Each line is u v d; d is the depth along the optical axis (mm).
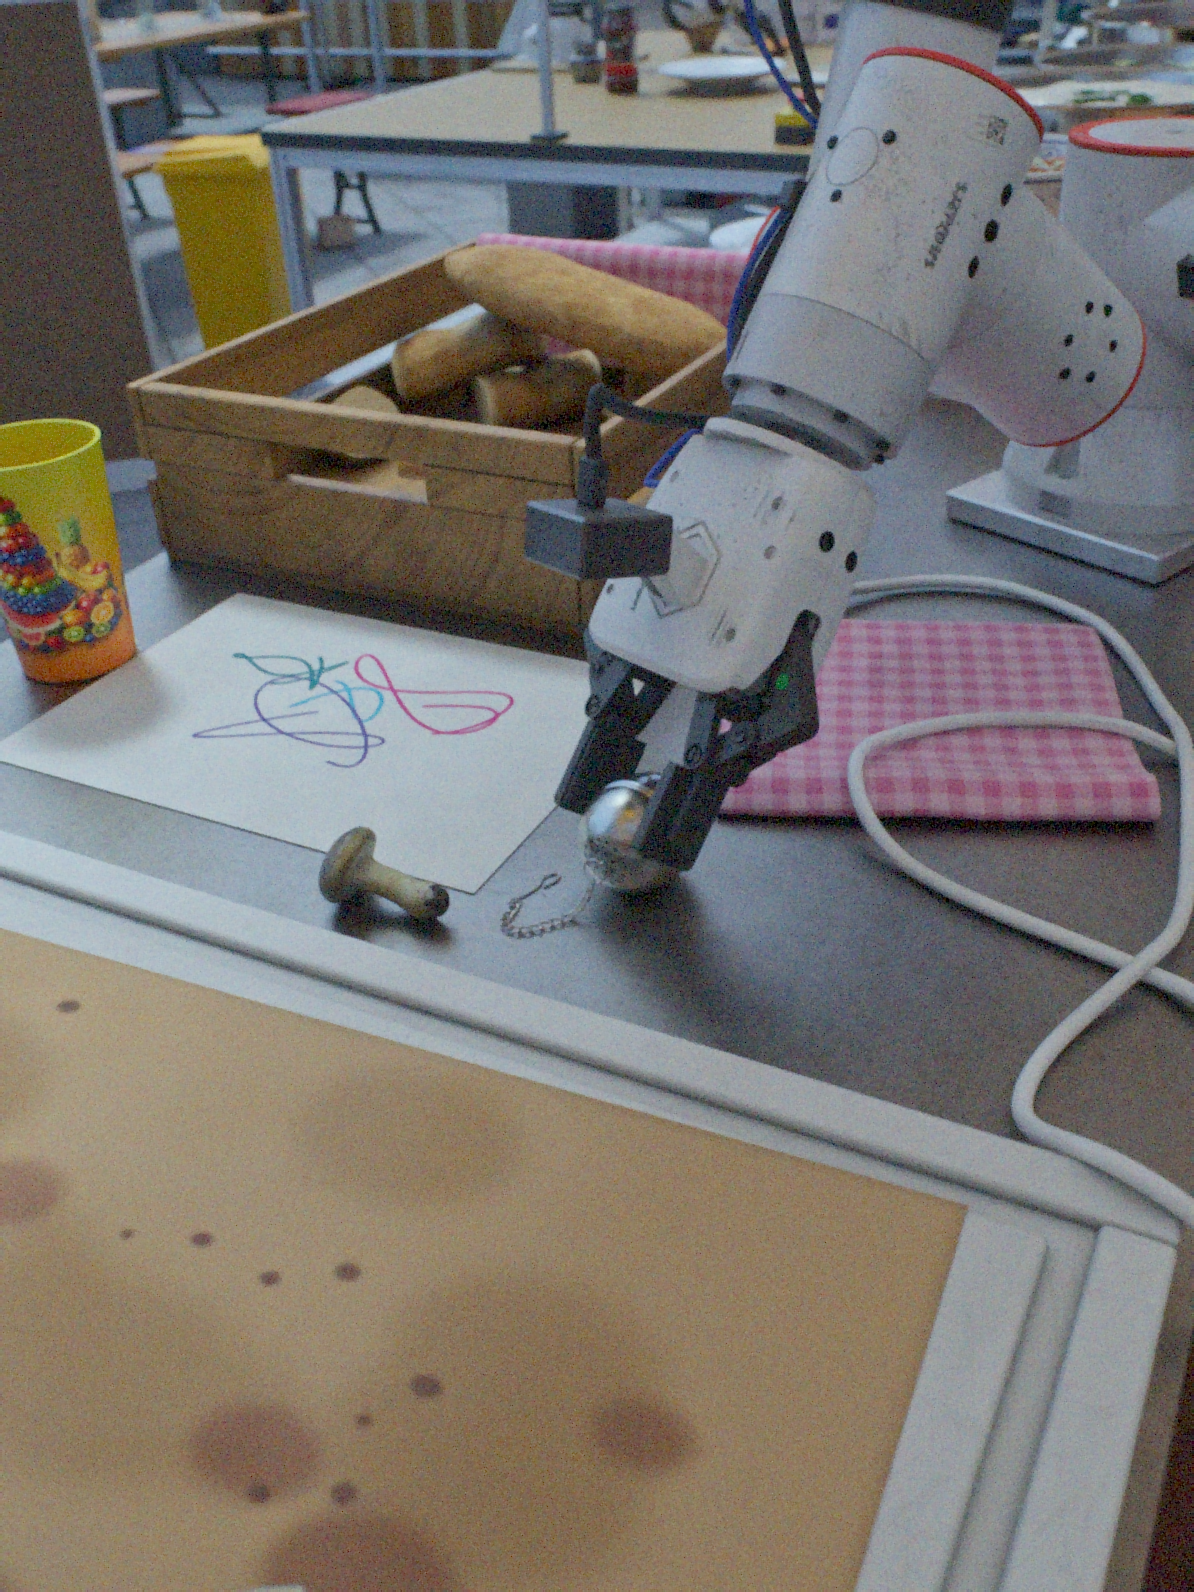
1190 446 865
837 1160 467
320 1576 354
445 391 1201
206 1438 386
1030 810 657
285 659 830
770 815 674
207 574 937
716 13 3674
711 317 1049
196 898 591
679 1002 570
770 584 558
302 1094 493
